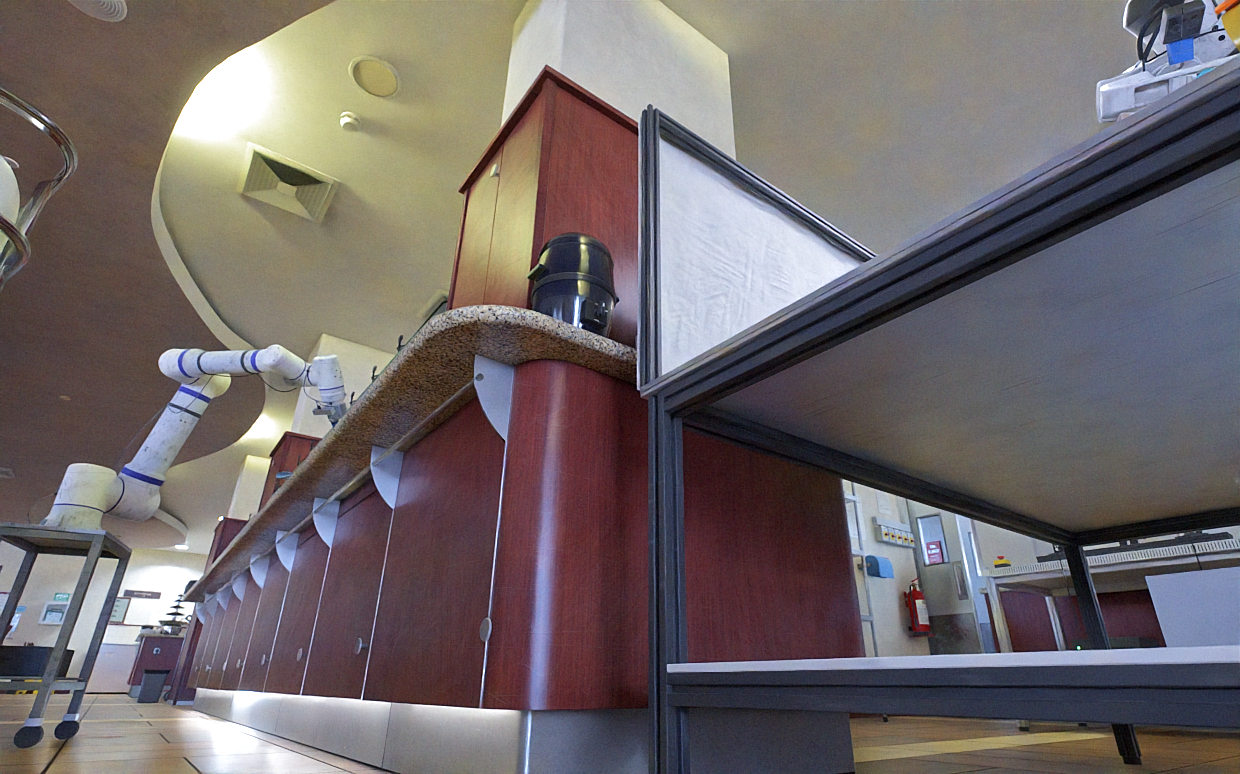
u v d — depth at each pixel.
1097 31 2.671
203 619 5.518
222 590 4.488
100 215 3.476
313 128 3.167
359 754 1.782
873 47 2.745
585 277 1.389
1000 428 1.300
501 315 1.228
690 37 2.621
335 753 1.959
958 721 4.327
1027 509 1.882
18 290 4.148
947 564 5.741
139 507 2.699
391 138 3.222
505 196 1.911
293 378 2.657
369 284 4.398
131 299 4.236
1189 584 1.265
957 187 3.507
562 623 1.164
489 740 1.224
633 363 1.390
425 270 4.245
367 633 1.748
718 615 1.405
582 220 1.760
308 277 4.328
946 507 1.710
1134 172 0.608
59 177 1.306
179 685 6.391
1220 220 0.721
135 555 12.920
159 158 3.095
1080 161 0.643
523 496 1.245
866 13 2.607
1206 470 1.537
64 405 5.867
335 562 2.255
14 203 1.181
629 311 1.757
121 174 3.195
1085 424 1.277
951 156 3.303
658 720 0.943
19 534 2.276
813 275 1.749
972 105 3.014
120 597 12.552
